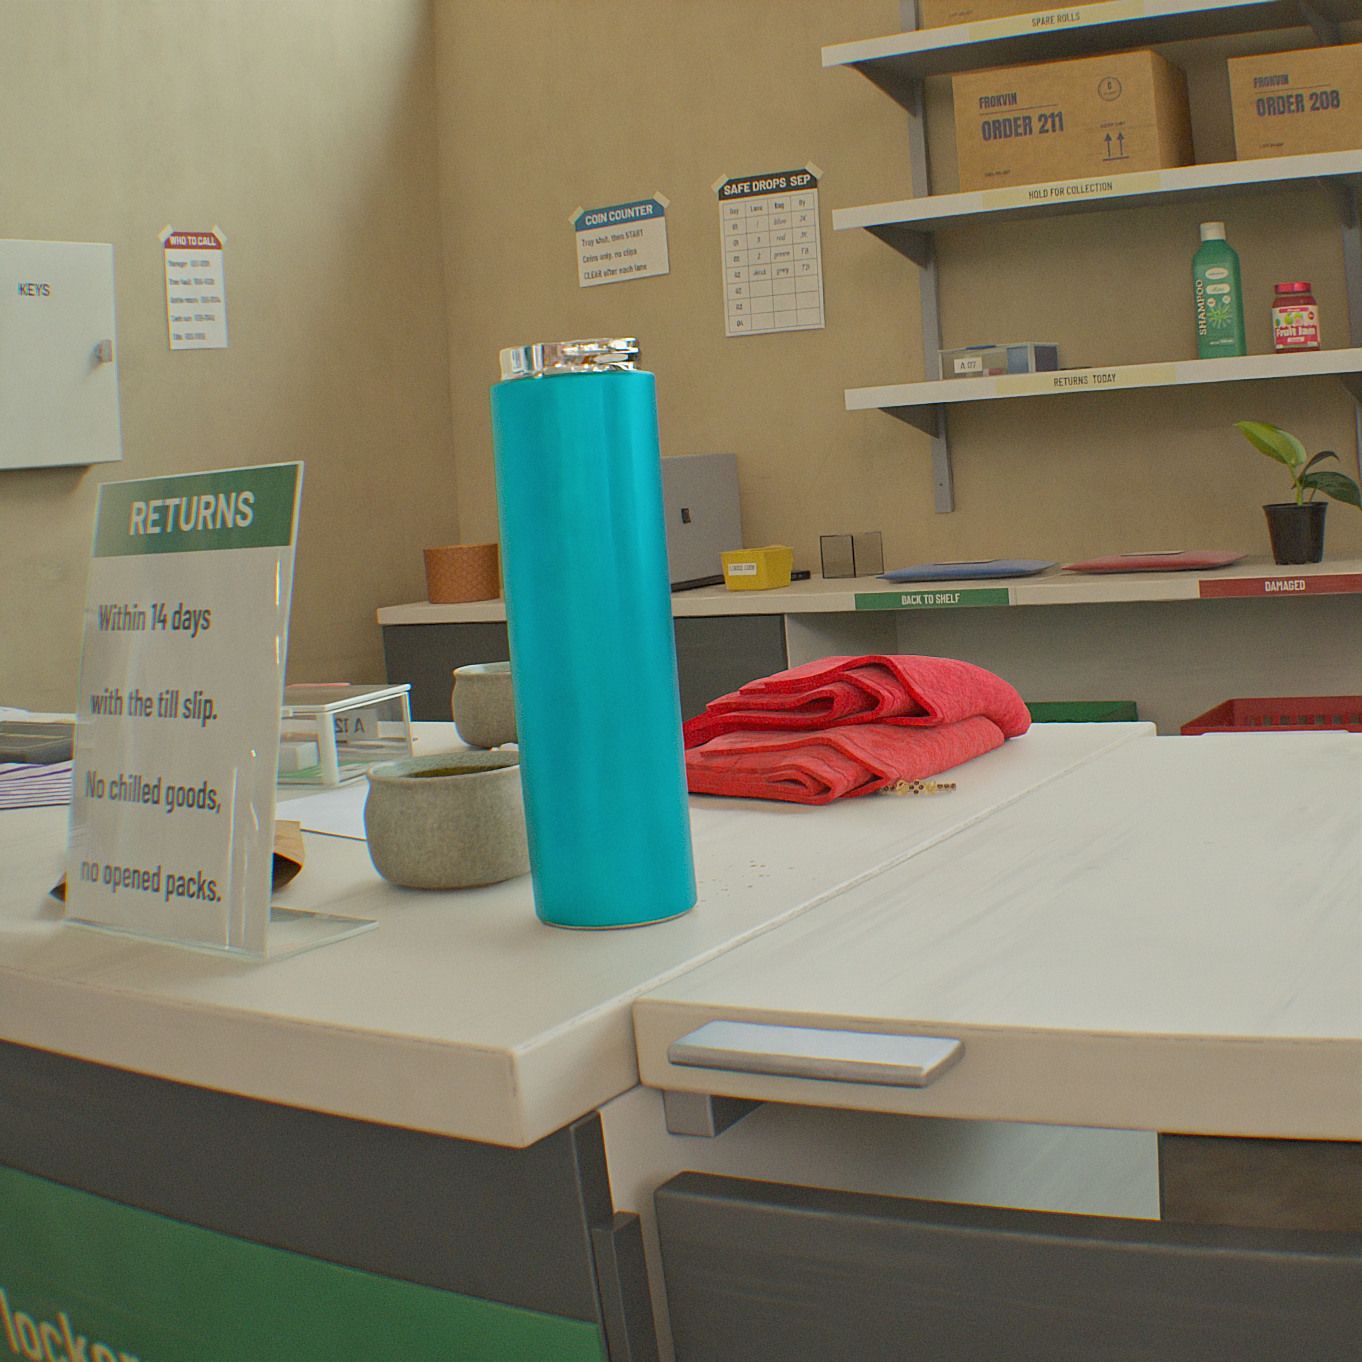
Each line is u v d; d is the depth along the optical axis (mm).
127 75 3017
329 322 3519
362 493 3597
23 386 2709
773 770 1082
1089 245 3266
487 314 3810
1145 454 3254
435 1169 685
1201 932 727
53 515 2865
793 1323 651
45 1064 788
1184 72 3109
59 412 2780
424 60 3793
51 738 1446
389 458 3676
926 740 1126
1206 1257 583
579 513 786
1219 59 3141
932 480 3424
